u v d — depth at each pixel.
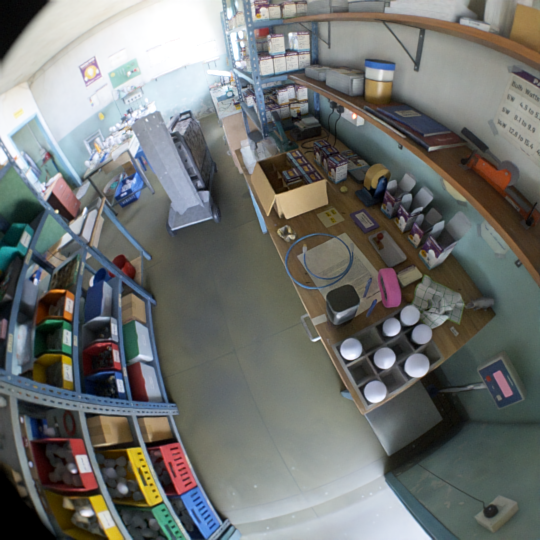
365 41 0.646
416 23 0.291
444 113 0.570
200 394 1.230
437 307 0.686
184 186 1.745
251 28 0.690
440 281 0.765
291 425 1.157
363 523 0.768
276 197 0.826
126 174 2.615
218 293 1.623
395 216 0.873
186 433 1.072
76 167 2.595
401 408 1.125
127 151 1.716
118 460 0.514
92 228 0.975
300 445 1.089
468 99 0.461
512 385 0.560
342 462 1.026
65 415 0.379
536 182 0.395
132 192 2.173
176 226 1.830
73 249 0.846
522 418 0.599
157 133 1.247
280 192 0.905
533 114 0.308
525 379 0.585
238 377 1.309
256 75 0.938
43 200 0.506
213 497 0.836
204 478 0.909
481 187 0.450
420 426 1.054
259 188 0.930
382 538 0.680
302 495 0.900
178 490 0.636
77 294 0.698
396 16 0.302
